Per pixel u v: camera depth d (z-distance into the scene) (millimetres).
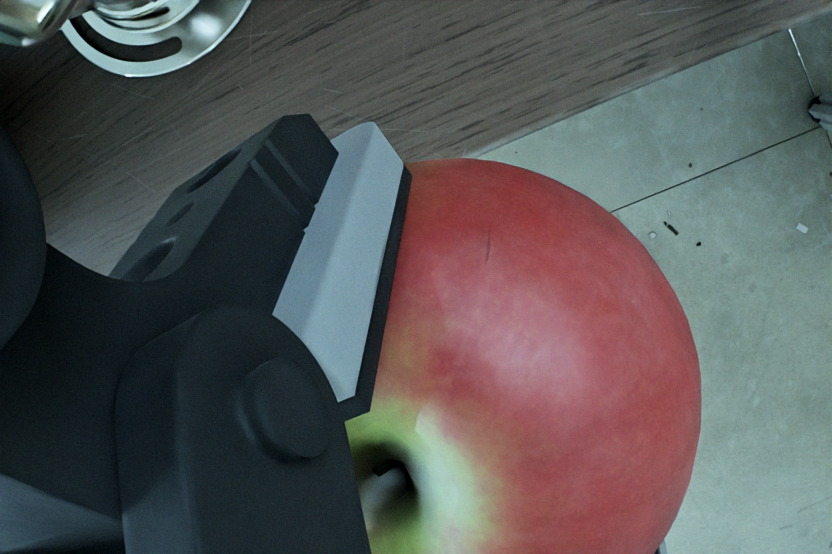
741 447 1030
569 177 955
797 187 898
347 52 218
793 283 939
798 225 912
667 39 199
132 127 239
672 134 911
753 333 972
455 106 217
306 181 57
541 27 205
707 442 1038
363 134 66
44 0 135
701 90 885
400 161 68
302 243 51
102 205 251
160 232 51
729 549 1092
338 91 222
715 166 913
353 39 216
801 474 1026
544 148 949
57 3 138
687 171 922
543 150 950
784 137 881
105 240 255
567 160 948
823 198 894
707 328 983
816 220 905
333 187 58
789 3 187
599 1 199
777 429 1010
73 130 243
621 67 204
